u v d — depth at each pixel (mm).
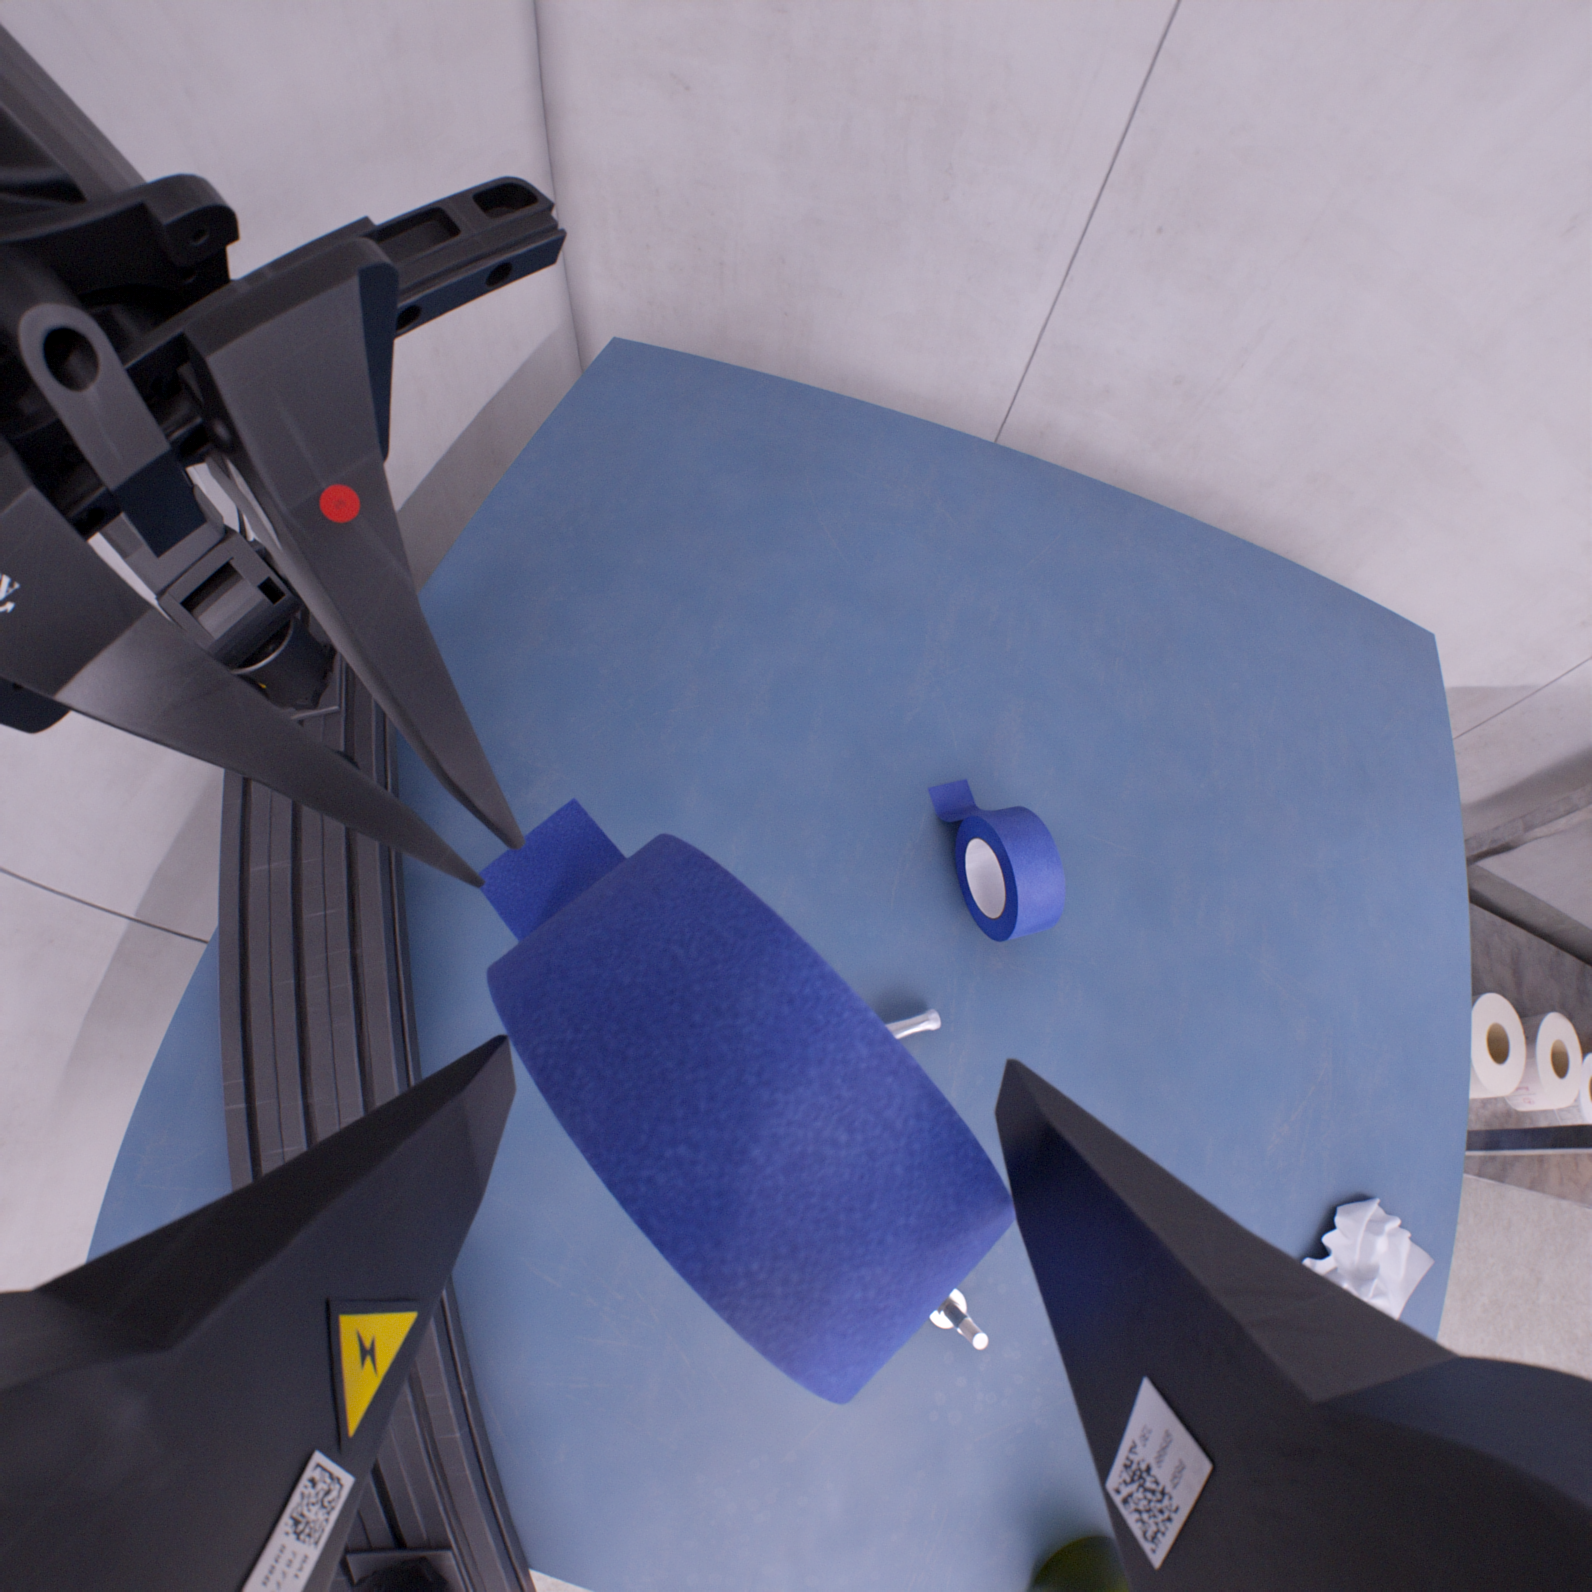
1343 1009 490
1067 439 805
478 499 839
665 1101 72
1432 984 505
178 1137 383
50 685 61
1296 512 762
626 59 525
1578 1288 1091
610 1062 74
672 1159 69
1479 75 331
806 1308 69
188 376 70
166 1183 371
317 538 79
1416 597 780
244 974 397
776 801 510
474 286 102
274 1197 54
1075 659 585
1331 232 466
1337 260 488
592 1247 393
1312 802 557
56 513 53
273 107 323
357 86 371
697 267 750
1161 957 493
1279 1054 473
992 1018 466
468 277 98
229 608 341
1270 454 712
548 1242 391
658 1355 373
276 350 64
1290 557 822
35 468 61
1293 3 331
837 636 569
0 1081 395
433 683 90
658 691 535
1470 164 362
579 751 510
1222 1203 431
